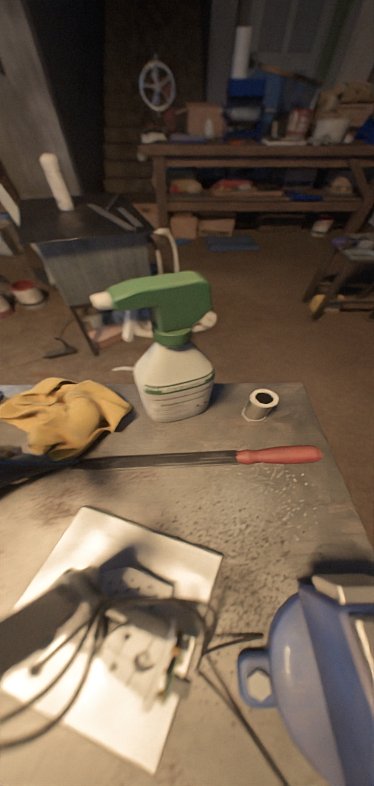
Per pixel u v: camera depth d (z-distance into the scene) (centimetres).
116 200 121.9
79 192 288.5
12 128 240.9
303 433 40.1
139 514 32.4
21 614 12.9
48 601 15.3
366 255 142.5
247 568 28.9
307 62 297.8
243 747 21.1
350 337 171.0
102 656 18.9
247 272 229.6
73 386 41.5
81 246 99.2
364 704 16.5
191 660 24.2
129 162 383.4
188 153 200.4
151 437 39.5
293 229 291.3
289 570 28.8
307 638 23.7
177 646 20.5
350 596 20.6
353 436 122.8
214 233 279.3
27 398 40.3
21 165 266.0
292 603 25.8
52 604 15.3
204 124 225.7
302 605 24.8
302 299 197.5
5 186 262.2
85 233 94.9
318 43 286.0
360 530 31.4
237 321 182.1
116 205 116.9
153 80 224.8
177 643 21.1
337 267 236.5
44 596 15.4
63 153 257.8
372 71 277.6
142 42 407.5
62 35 249.5
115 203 118.8
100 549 29.0
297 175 248.2
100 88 373.3
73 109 273.6
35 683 22.5
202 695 22.9
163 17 401.8
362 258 139.7
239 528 31.5
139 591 25.5
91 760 20.6
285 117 227.2
